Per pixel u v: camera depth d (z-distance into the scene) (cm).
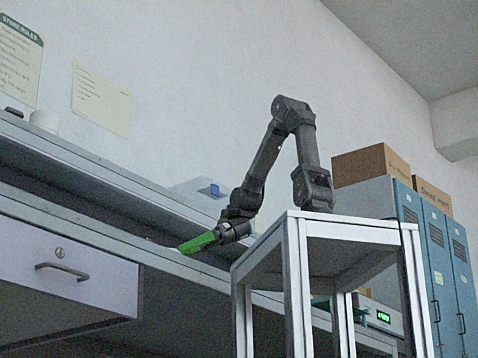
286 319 153.9
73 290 161.1
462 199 603.5
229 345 266.4
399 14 500.9
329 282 195.3
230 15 393.4
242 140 370.2
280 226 162.9
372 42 528.1
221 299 217.6
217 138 353.6
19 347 195.8
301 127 193.5
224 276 203.0
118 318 177.6
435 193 436.5
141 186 257.3
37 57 275.8
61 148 232.7
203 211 280.9
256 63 401.4
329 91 463.0
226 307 224.8
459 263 423.7
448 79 571.4
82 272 159.5
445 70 560.6
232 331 185.2
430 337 158.6
